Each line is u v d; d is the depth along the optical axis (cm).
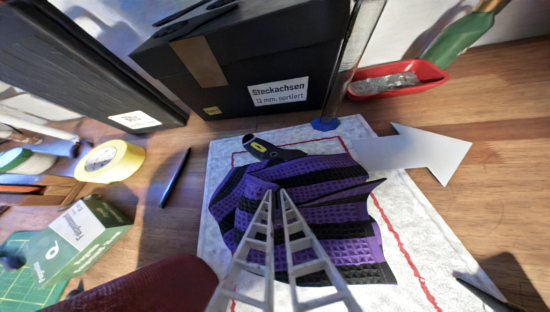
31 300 18.0
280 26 12.5
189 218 19.1
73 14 22.0
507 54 20.7
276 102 22.4
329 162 15.9
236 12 14.4
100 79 18.4
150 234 19.2
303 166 15.7
